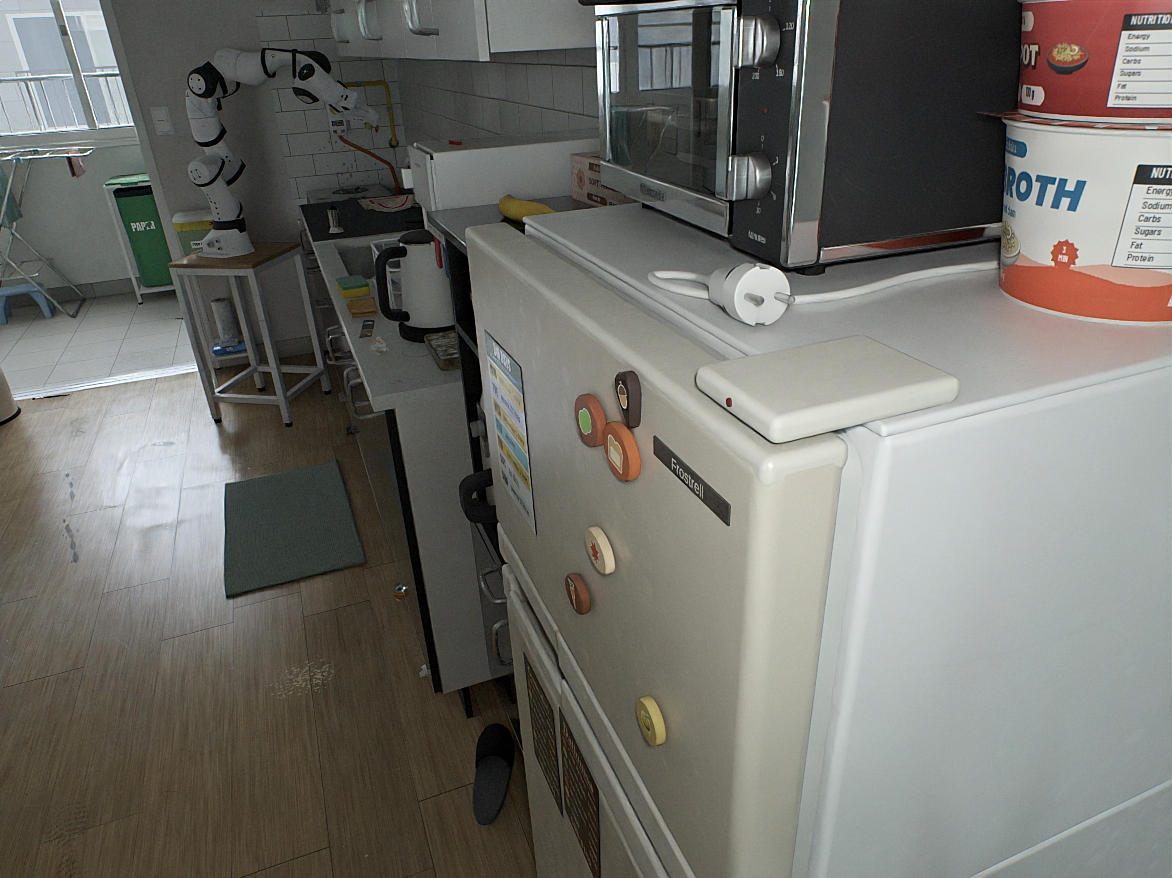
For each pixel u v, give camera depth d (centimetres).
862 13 46.1
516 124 222.9
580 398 50.6
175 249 379.8
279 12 355.4
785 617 37.1
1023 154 45.0
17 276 520.8
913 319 46.7
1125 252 42.5
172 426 347.8
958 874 56.0
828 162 49.5
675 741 49.9
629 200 122.5
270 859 159.5
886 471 35.6
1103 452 41.1
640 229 71.1
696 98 66.7
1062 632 47.2
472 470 162.5
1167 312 43.7
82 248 527.9
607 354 47.2
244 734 189.0
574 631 68.3
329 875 155.9
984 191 54.5
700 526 39.8
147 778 178.6
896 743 45.5
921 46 48.2
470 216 130.2
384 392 149.9
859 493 36.9
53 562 257.2
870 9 46.1
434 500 162.1
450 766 178.3
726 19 52.5
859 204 51.5
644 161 79.8
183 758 183.3
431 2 153.4
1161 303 43.4
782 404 33.6
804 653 38.8
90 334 469.1
